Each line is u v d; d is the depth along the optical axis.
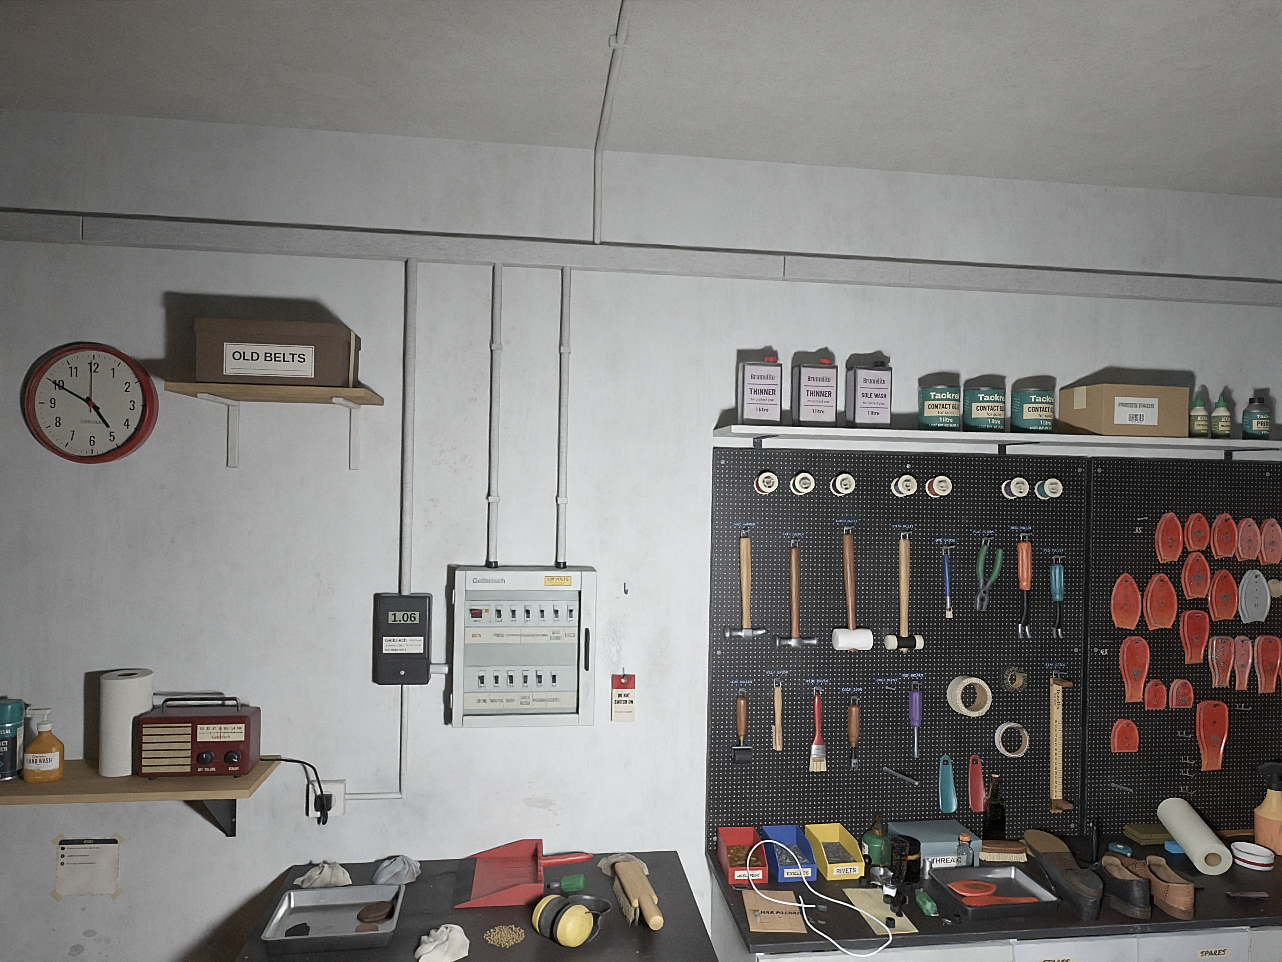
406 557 2.115
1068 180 2.371
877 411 2.168
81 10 1.592
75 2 1.565
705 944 1.783
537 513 2.199
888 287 2.323
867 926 1.869
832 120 2.010
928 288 2.332
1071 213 2.393
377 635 2.148
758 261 2.228
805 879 2.076
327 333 1.909
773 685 2.254
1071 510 2.365
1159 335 2.431
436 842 2.169
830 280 2.262
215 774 1.936
